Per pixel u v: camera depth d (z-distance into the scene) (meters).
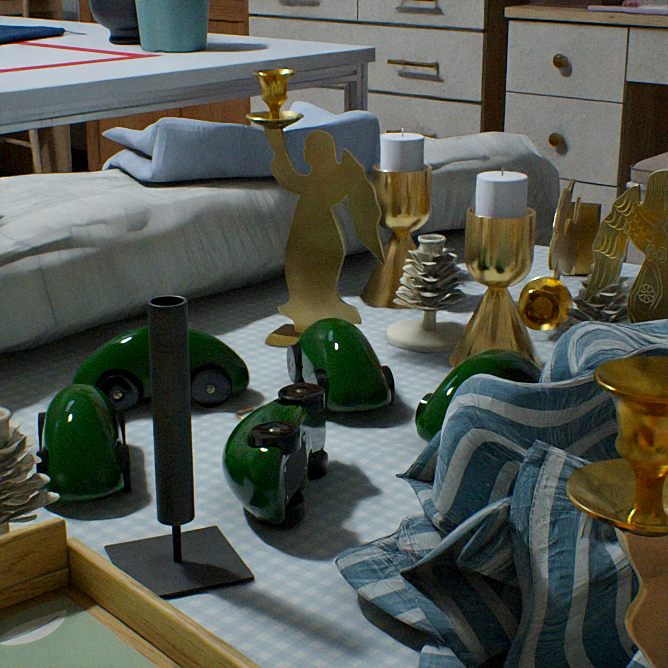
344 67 2.468
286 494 0.986
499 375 1.147
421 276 1.437
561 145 3.227
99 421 1.049
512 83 3.278
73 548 0.884
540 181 1.914
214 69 2.199
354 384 1.195
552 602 0.744
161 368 0.887
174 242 1.461
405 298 1.445
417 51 3.437
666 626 0.501
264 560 0.954
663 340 1.010
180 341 0.884
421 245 1.408
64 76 2.062
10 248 1.315
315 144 1.358
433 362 1.369
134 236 1.422
